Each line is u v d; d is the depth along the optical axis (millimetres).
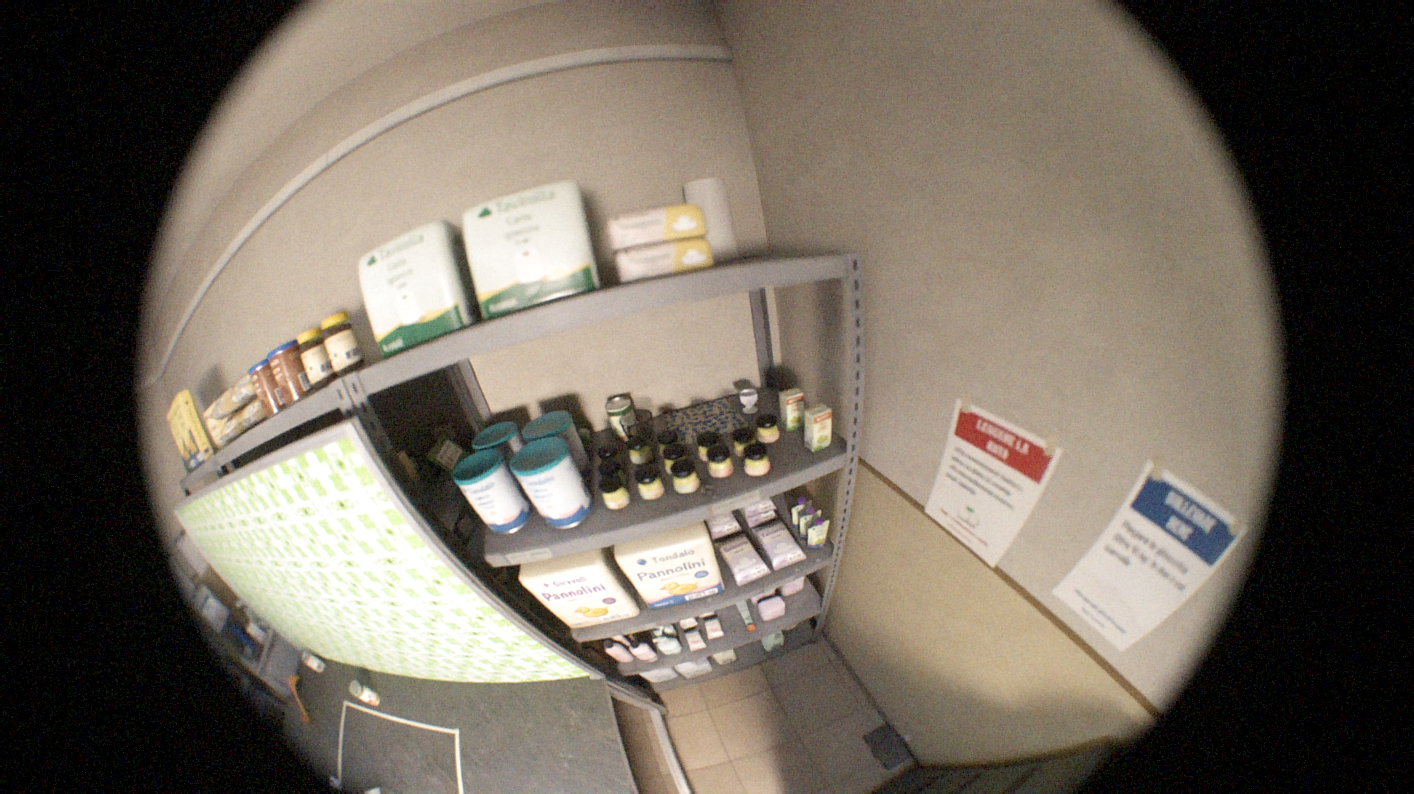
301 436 554
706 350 988
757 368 1066
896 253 490
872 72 323
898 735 589
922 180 370
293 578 228
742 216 869
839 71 379
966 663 393
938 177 341
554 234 414
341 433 256
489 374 803
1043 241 231
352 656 346
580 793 246
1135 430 149
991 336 359
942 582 513
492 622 469
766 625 1014
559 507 558
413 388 727
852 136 453
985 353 376
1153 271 97
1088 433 221
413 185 528
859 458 781
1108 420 190
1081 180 143
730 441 808
